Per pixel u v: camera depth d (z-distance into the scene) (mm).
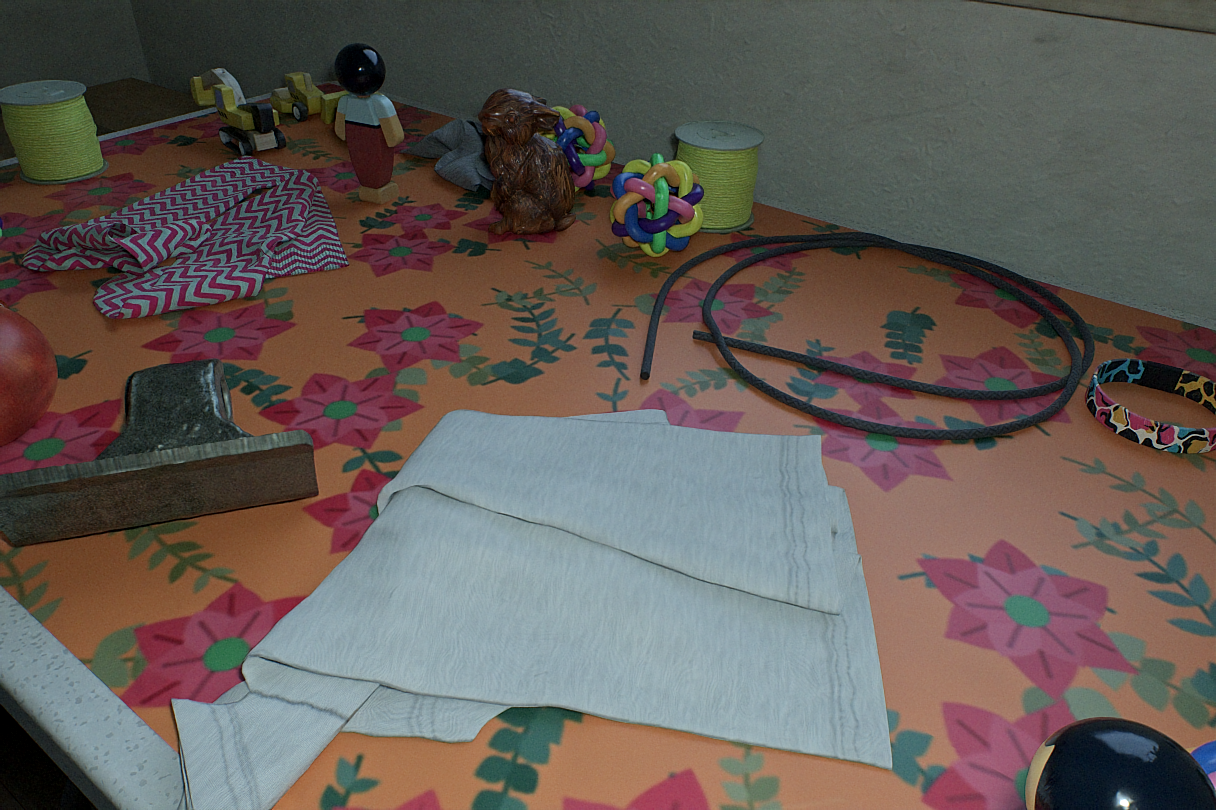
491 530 366
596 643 335
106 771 295
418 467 390
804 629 347
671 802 289
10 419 417
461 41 910
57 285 570
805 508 393
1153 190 601
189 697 318
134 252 563
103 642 337
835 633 346
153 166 745
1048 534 399
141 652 334
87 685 322
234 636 341
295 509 401
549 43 846
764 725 311
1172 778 172
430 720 310
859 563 375
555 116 614
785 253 631
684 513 386
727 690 322
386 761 299
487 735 308
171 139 801
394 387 483
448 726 308
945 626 353
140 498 363
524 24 853
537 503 374
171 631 342
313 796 288
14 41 1148
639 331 538
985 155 655
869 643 342
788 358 512
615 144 852
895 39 657
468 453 402
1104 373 496
